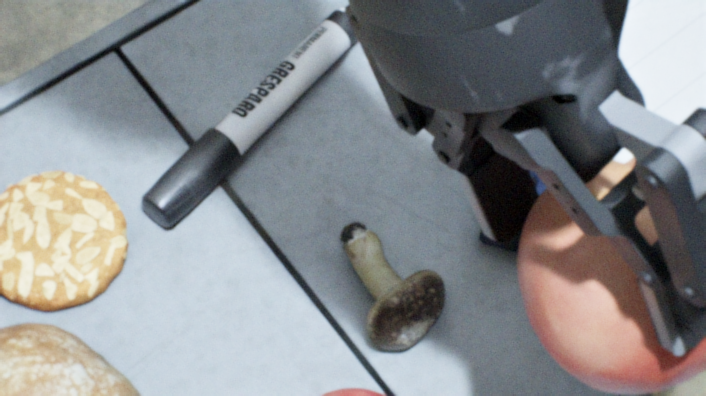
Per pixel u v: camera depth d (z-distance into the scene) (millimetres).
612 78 469
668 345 534
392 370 733
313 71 784
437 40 446
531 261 563
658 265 500
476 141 564
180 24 811
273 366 732
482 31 441
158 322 740
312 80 786
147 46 804
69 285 732
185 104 791
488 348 739
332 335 740
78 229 740
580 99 465
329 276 753
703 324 528
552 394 730
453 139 534
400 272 754
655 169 451
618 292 541
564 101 470
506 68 451
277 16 814
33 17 1877
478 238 763
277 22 813
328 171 776
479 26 440
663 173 451
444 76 456
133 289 747
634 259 503
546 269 555
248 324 741
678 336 532
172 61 801
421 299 716
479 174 569
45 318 740
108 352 733
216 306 745
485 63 449
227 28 810
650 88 799
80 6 1885
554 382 732
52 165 774
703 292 483
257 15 814
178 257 755
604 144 473
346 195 771
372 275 735
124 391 679
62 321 739
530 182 588
